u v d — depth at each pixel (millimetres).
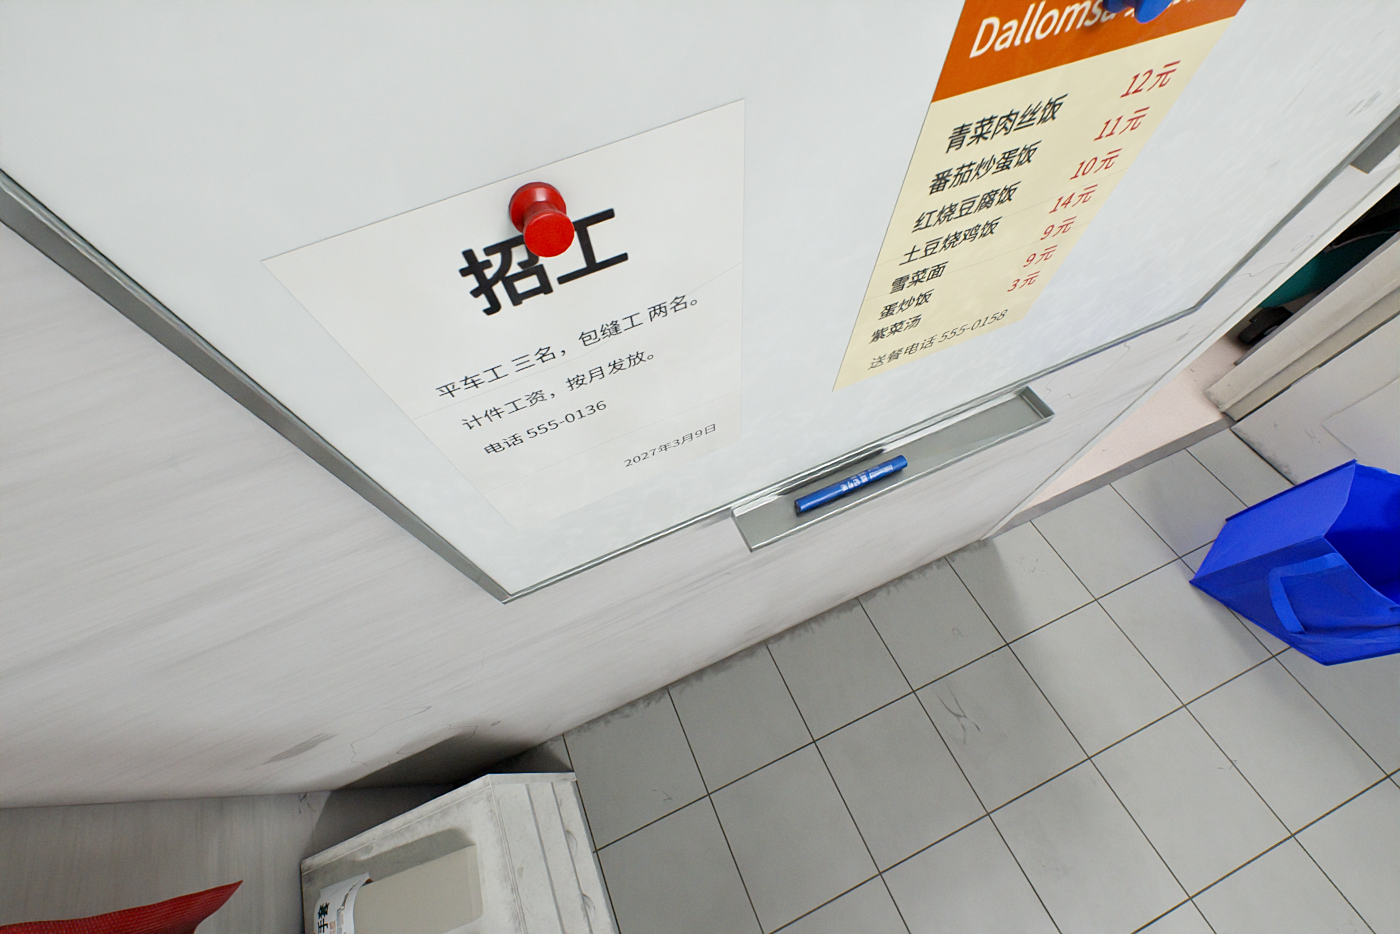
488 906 814
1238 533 1541
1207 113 388
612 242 276
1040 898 1252
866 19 237
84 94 162
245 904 744
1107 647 1502
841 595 1492
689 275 314
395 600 515
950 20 253
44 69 155
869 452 644
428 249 241
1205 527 1649
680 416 429
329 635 518
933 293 432
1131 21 294
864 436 613
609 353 340
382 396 297
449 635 633
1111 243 484
